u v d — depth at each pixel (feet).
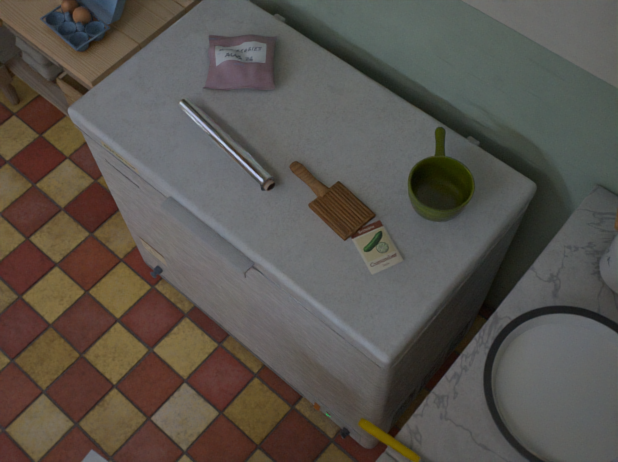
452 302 5.415
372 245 5.178
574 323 4.669
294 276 5.090
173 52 6.089
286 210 5.344
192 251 6.319
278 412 7.441
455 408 4.598
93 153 6.283
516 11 4.782
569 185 5.627
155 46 6.124
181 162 5.561
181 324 7.917
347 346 5.182
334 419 7.077
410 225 5.267
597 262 5.065
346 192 5.356
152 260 7.777
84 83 6.675
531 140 5.563
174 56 6.067
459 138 5.623
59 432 7.383
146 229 6.938
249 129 5.698
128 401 7.523
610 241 5.141
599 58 4.590
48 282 8.182
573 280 5.003
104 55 6.302
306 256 5.162
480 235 5.218
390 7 5.599
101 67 6.238
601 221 5.219
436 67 5.724
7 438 7.363
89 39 6.393
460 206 5.028
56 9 6.427
